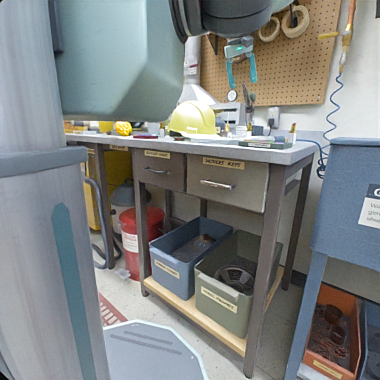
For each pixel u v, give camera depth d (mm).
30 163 156
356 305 774
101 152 1151
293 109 1080
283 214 1229
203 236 1245
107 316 1020
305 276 1219
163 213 1288
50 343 193
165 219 1781
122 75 207
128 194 1543
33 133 172
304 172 1021
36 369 189
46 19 176
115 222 1599
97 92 217
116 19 193
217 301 824
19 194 153
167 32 245
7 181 146
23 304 169
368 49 856
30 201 161
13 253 157
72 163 197
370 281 1024
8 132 154
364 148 435
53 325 193
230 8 247
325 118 1001
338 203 486
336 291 852
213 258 1010
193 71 1231
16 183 150
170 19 251
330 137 1004
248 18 256
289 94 1050
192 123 854
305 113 1049
